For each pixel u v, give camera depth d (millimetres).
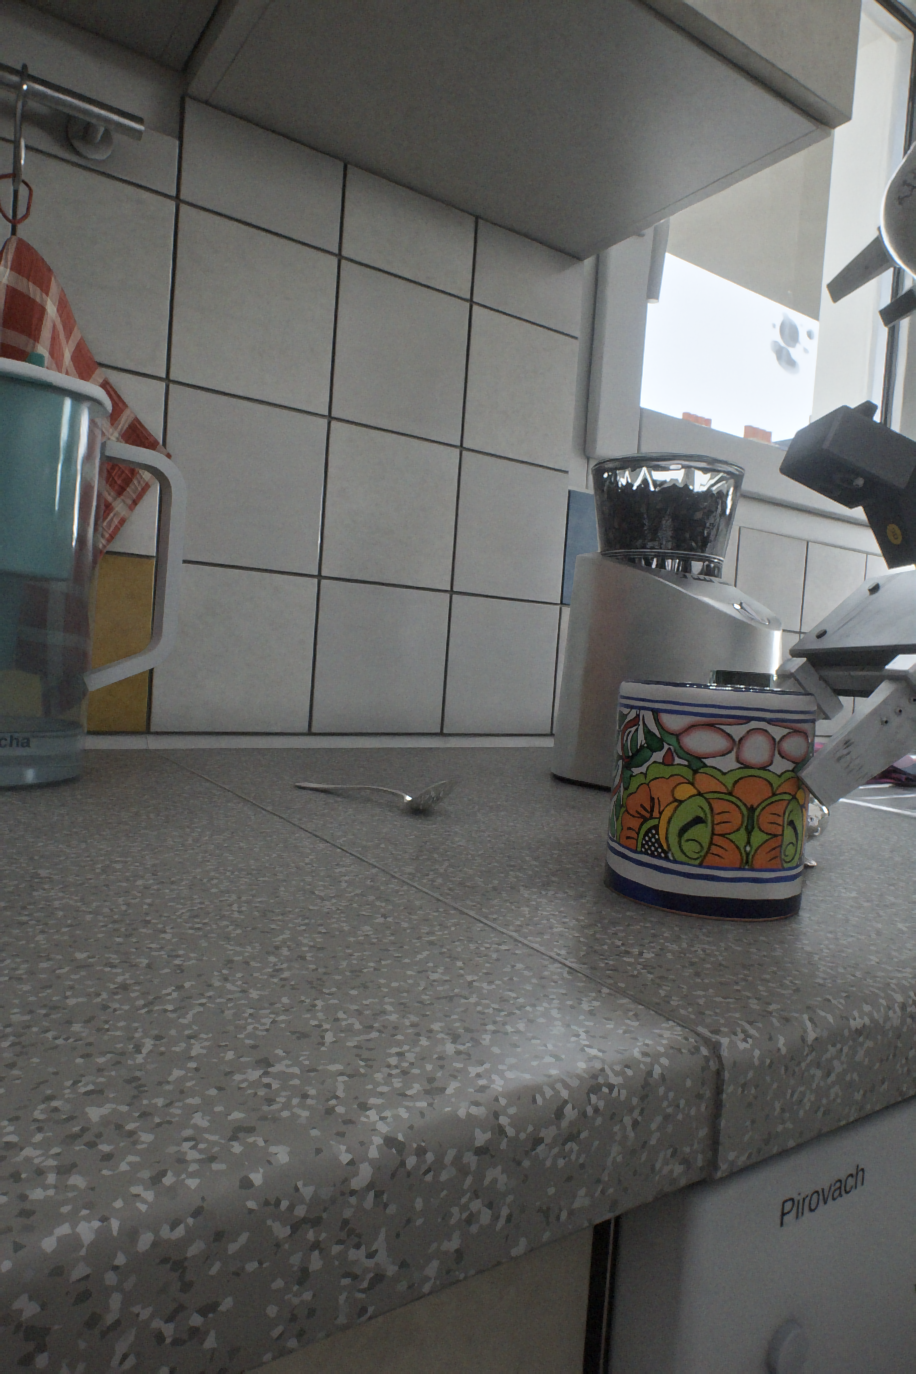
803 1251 271
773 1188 260
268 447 780
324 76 685
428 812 533
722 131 720
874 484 373
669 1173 223
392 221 832
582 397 1024
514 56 647
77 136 671
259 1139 173
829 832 560
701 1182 248
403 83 687
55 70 672
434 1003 245
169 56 704
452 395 884
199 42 688
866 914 370
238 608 774
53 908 304
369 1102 190
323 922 309
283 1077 198
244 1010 232
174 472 589
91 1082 190
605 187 817
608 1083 211
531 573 956
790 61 651
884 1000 277
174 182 718
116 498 709
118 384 705
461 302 882
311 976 259
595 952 298
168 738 750
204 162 731
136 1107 181
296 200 778
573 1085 207
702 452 1114
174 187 718
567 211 865
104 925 291
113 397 699
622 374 1028
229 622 770
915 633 359
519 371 928
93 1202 150
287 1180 165
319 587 818
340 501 822
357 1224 172
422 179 825
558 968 280
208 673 763
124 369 708
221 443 756
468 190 839
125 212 699
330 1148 173
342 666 836
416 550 873
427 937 301
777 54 643
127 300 704
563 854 444
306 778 632
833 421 368
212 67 683
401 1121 183
